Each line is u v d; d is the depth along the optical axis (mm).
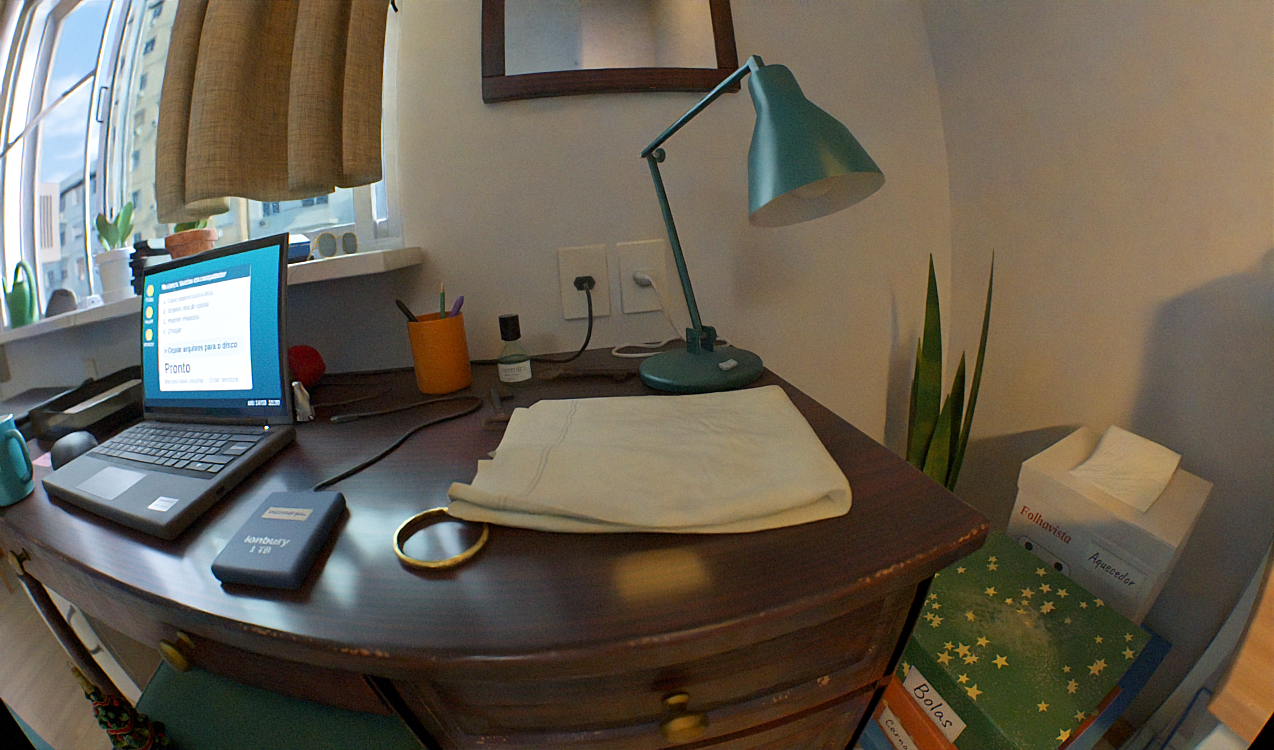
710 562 238
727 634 187
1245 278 214
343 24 462
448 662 166
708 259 797
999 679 244
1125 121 392
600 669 179
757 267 814
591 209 750
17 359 451
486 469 351
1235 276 233
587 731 236
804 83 775
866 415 912
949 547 210
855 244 842
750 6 734
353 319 707
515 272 745
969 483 842
